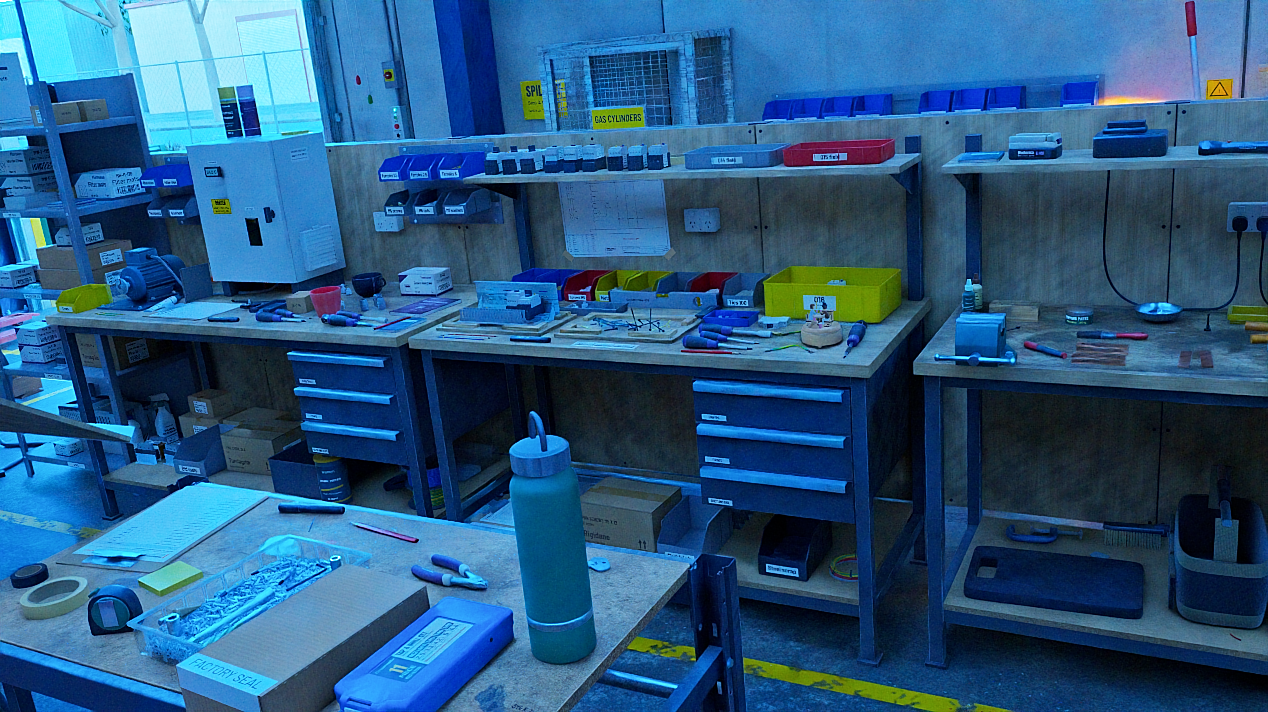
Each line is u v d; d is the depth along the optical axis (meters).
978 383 2.708
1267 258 2.877
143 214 4.881
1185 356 2.568
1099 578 2.917
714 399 3.015
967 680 2.920
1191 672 2.864
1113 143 2.715
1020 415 3.308
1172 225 2.959
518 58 6.228
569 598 1.436
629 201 3.716
